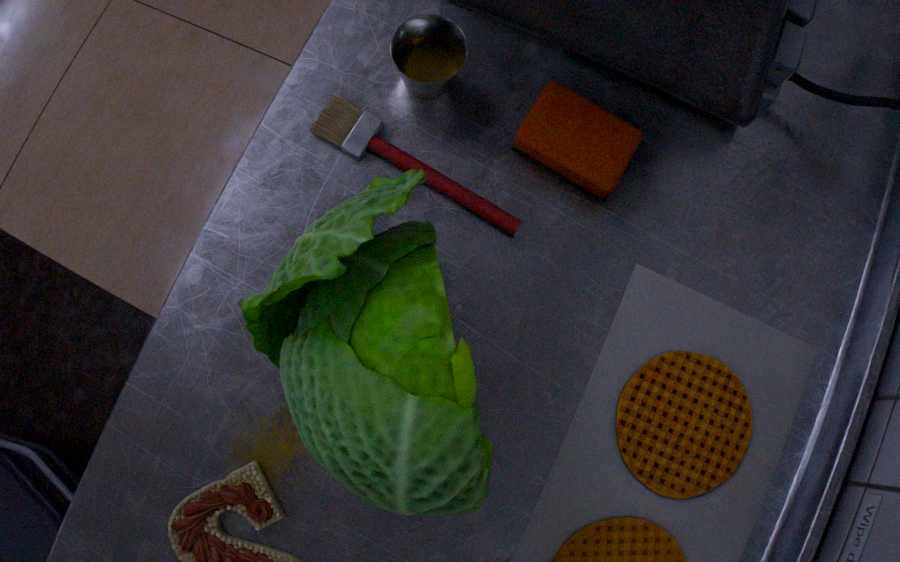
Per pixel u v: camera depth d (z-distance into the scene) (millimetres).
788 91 661
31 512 1137
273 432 586
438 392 409
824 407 600
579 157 601
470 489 427
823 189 642
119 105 1555
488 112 646
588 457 589
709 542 576
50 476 1228
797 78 614
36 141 1534
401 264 445
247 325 475
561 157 601
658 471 584
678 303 616
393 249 457
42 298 1464
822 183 643
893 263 586
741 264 625
